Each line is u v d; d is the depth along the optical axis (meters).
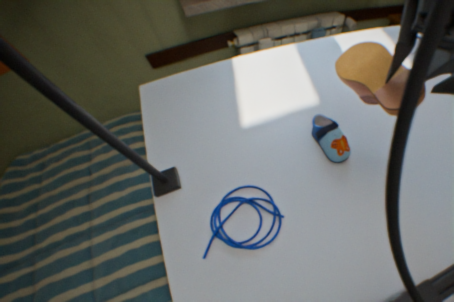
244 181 0.378
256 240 0.333
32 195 0.699
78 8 0.519
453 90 0.230
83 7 0.524
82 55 0.641
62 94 0.166
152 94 0.477
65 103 0.171
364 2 0.910
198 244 0.329
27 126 0.739
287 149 0.409
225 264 0.317
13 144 0.764
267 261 0.320
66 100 0.171
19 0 0.423
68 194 0.700
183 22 0.707
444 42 0.156
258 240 0.333
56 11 0.494
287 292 0.302
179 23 0.705
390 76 0.226
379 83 0.264
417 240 0.336
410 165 0.398
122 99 0.865
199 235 0.335
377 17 1.002
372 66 0.275
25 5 0.439
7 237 0.612
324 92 0.482
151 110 0.454
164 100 0.467
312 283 0.308
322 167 0.392
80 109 0.187
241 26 0.812
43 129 0.790
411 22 0.165
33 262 0.594
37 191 0.705
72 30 0.561
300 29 0.829
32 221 0.651
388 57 0.259
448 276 0.285
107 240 0.631
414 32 0.166
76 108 0.182
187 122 0.437
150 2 0.604
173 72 0.866
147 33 0.686
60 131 0.841
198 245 0.328
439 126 0.445
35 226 0.647
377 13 0.979
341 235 0.338
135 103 0.912
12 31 0.469
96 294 0.567
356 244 0.332
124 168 0.744
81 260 0.600
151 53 0.751
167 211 0.352
